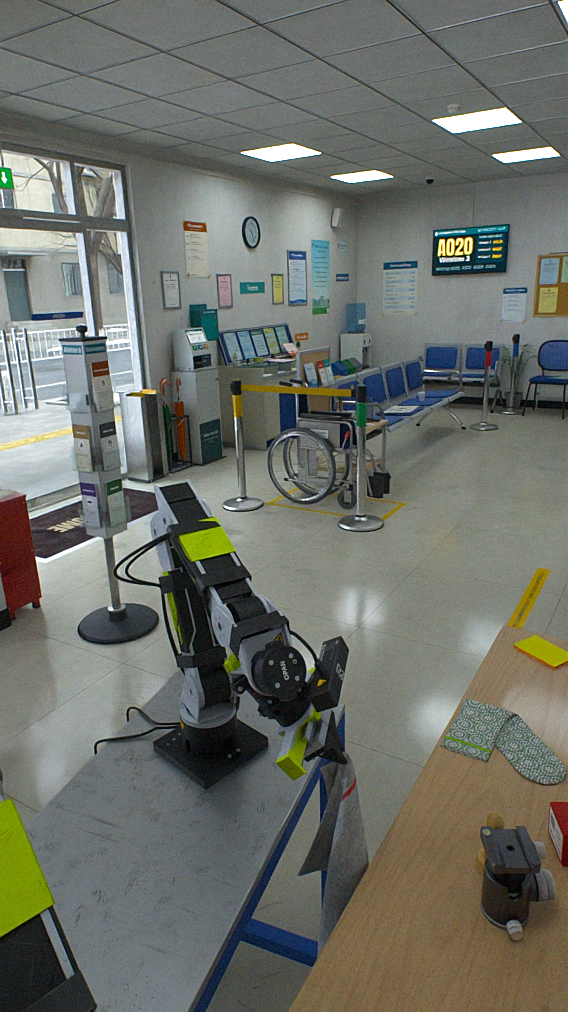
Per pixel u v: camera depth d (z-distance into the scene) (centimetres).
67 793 102.5
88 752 238.3
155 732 116.0
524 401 863.2
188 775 104.8
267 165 660.0
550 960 78.3
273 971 159.2
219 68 370.2
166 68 367.0
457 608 334.2
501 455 627.3
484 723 119.5
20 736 248.5
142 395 560.8
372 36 331.5
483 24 321.5
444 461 613.6
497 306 847.8
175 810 98.3
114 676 285.5
